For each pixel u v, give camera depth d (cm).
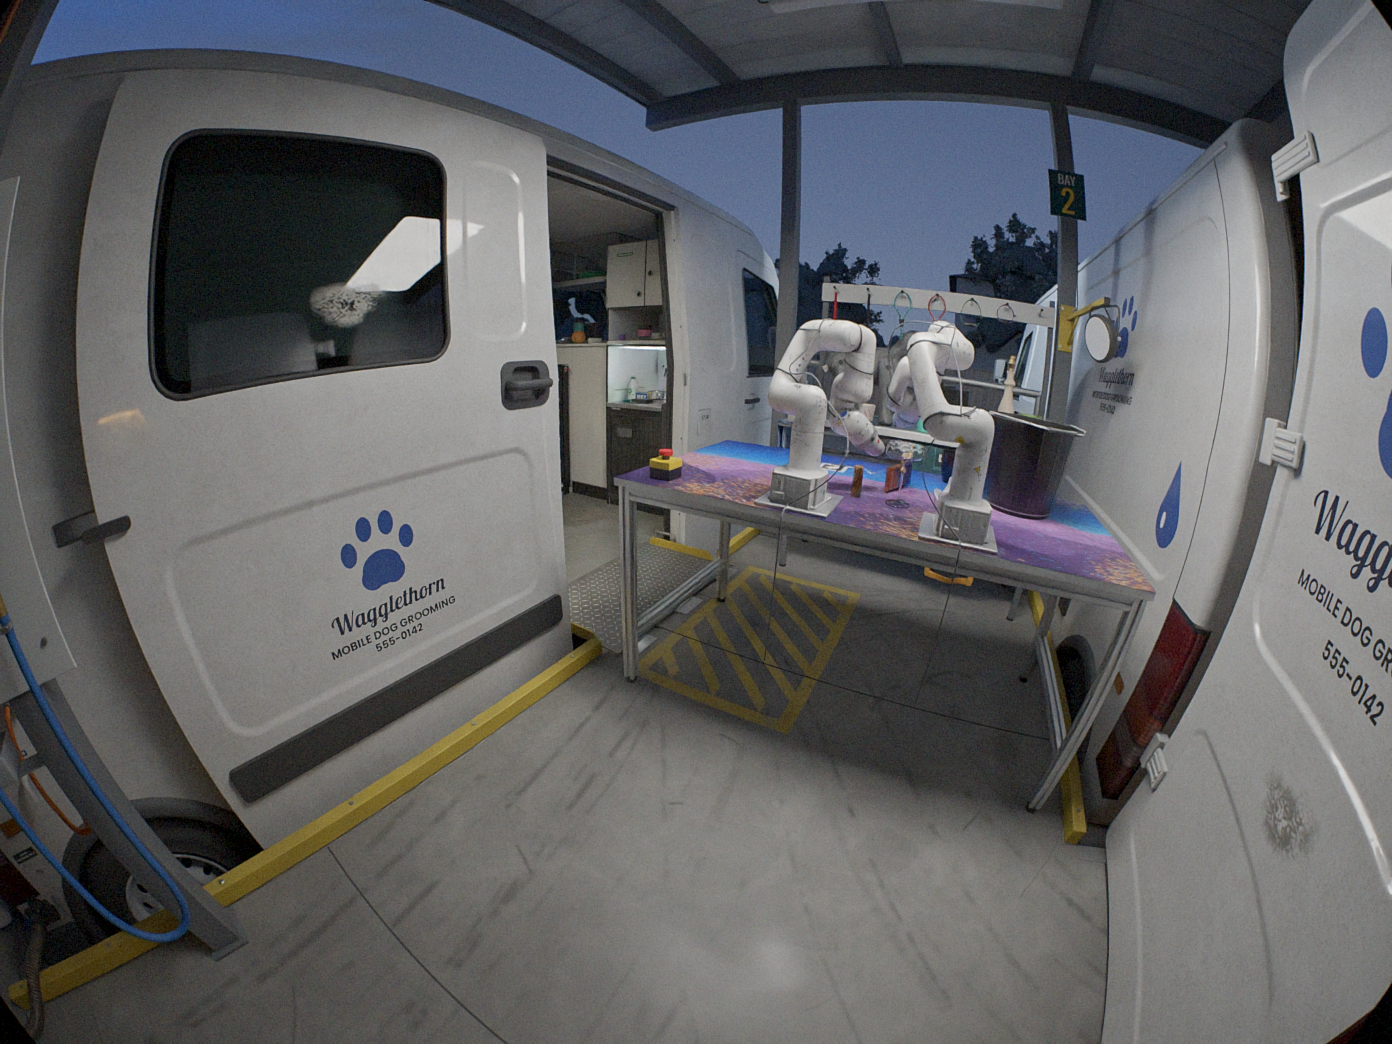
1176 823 50.9
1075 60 117.6
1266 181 37.3
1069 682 143.4
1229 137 42.4
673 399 246.7
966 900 74.9
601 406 328.9
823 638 187.5
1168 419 97.9
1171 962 27.1
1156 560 96.4
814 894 83.6
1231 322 60.8
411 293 111.1
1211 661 60.5
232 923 43.8
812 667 169.0
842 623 198.3
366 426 95.8
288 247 77.4
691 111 238.0
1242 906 19.8
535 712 140.2
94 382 37.2
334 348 94.4
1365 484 19.9
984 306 198.4
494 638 142.5
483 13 131.2
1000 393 1161.7
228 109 44.4
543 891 81.9
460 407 119.0
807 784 116.7
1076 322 161.4
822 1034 50.7
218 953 35.2
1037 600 200.3
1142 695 83.3
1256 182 39.6
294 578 84.8
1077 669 139.9
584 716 140.8
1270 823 23.8
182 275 55.4
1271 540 46.6
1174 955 27.6
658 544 270.9
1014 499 113.8
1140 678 87.3
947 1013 49.2
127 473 46.5
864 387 117.9
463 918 70.9
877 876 86.3
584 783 115.0
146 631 51.2
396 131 83.6
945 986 55.5
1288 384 45.8
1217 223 60.5
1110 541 98.2
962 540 94.7
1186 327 87.2
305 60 60.2
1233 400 61.2
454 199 104.5
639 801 110.7
